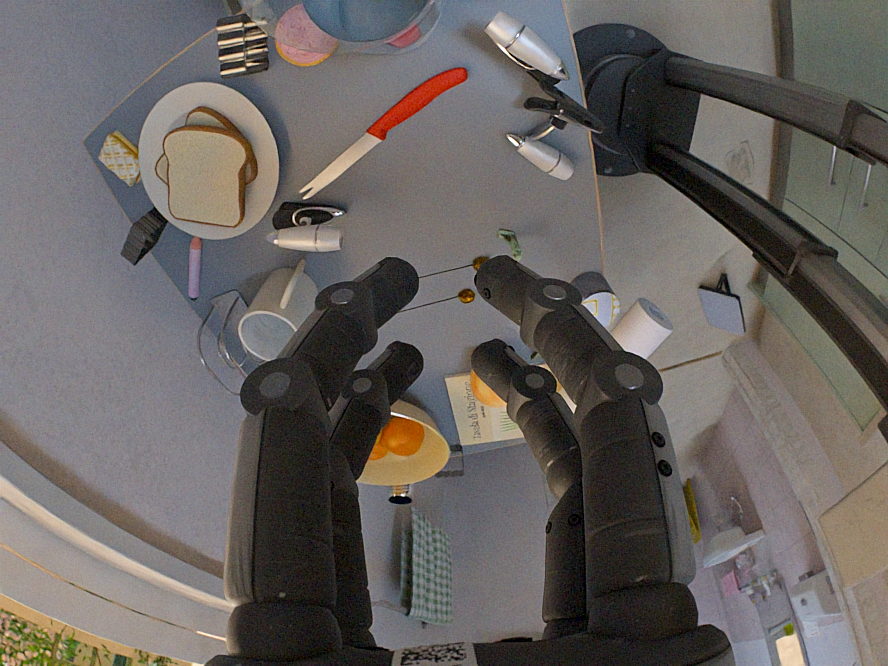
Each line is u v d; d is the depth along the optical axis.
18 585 0.203
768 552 1.516
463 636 1.139
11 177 0.211
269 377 0.077
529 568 1.271
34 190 0.245
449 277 0.476
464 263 0.463
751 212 0.556
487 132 0.355
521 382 0.127
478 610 1.202
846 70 0.473
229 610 0.479
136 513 0.324
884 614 0.518
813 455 1.100
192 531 0.398
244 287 0.470
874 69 0.381
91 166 0.329
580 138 0.357
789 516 1.336
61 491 0.229
